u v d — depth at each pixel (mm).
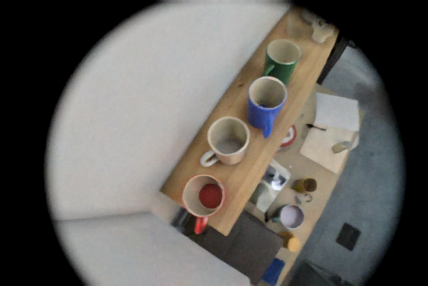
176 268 242
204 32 228
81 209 198
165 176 382
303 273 1449
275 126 397
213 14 217
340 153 840
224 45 296
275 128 396
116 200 261
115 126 188
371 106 1794
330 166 832
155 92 217
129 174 260
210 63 292
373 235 1540
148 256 228
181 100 280
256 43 421
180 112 298
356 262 1509
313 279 1263
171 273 223
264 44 444
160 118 257
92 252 164
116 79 155
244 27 317
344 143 746
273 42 335
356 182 1658
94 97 144
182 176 393
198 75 282
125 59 150
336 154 841
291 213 804
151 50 171
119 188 254
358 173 1672
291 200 823
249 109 344
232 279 309
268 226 809
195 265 284
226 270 334
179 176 393
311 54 428
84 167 174
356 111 876
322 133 867
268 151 387
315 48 431
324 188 820
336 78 1892
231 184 380
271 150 387
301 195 823
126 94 177
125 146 221
